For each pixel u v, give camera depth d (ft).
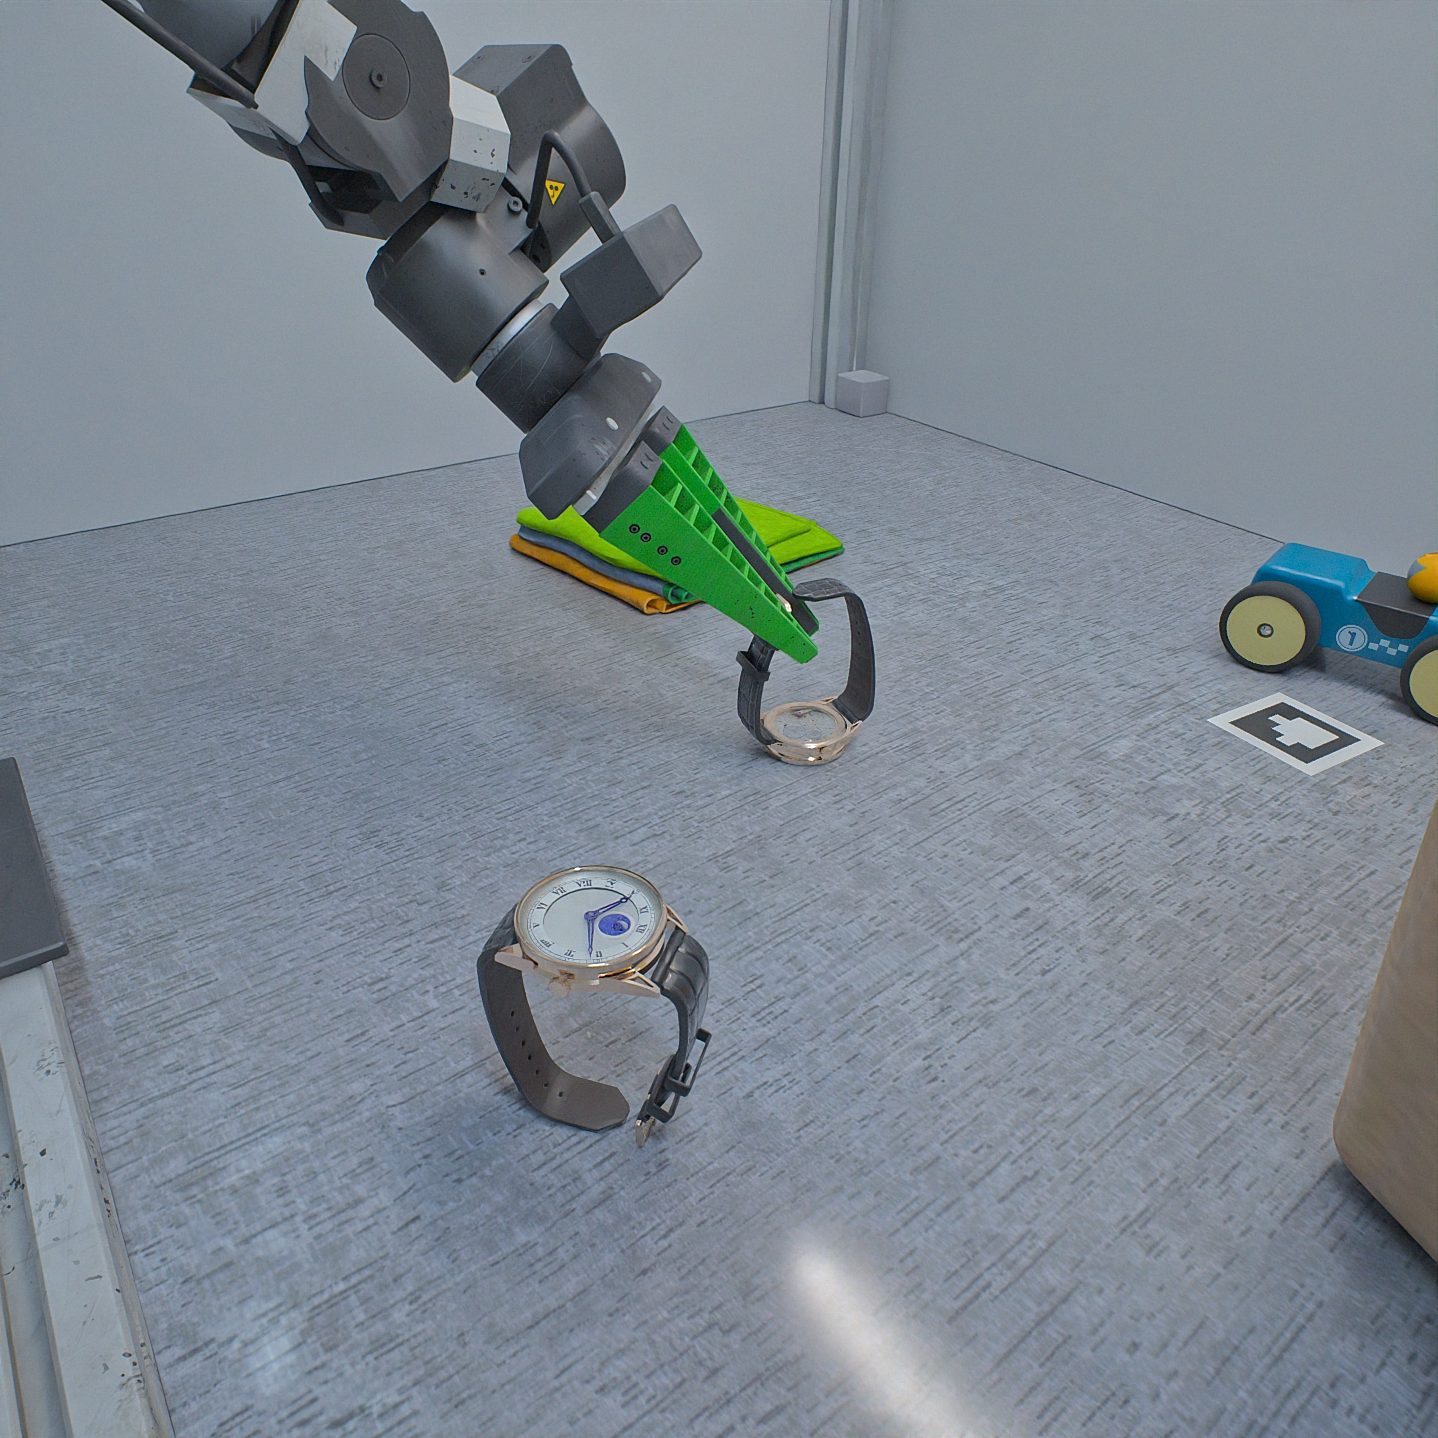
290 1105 1.178
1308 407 2.510
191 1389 0.922
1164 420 2.817
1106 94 2.693
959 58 3.011
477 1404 0.915
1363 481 2.457
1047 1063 1.241
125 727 1.846
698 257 1.571
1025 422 3.183
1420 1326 0.982
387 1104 1.180
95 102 2.285
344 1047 1.249
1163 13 2.522
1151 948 1.408
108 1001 1.305
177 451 2.664
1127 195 2.724
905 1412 0.914
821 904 1.475
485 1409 0.912
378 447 2.949
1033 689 2.001
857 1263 1.029
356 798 1.675
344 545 2.564
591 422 1.373
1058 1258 1.035
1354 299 2.364
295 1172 1.106
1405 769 1.782
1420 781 1.752
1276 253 2.470
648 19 2.882
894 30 3.164
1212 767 1.781
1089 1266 1.029
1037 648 2.145
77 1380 0.800
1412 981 0.949
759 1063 1.236
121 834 1.589
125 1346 0.822
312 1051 1.243
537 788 1.705
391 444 2.967
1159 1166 1.125
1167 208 2.649
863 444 3.317
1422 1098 0.966
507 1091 1.198
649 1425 0.903
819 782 1.729
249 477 2.788
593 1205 1.078
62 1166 0.956
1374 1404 0.923
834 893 1.495
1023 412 3.179
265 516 2.723
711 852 1.570
